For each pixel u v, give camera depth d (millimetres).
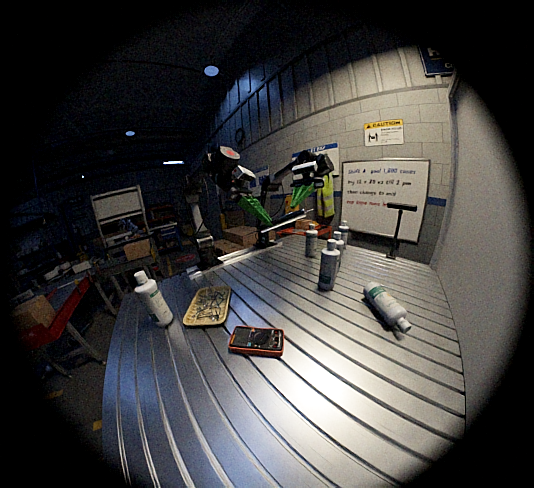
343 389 181
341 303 399
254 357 267
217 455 94
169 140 4043
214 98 2625
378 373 189
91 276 995
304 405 168
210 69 1499
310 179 420
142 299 287
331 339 290
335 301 414
